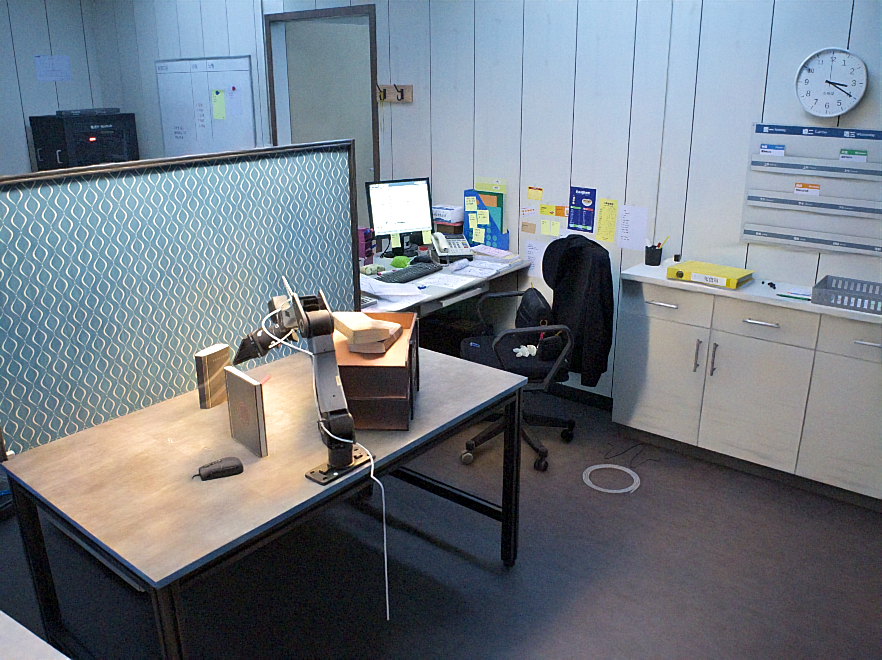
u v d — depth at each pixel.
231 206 2.395
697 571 2.672
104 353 2.150
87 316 2.088
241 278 2.482
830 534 2.869
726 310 3.161
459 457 3.504
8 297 1.907
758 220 3.234
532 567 2.711
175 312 2.310
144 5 5.675
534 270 4.045
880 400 2.856
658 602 2.516
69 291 2.033
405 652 2.307
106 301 2.124
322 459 1.978
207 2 5.194
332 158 2.690
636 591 2.573
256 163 2.437
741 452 3.276
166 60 5.641
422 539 2.883
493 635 2.377
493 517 2.694
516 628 2.407
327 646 2.333
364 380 2.223
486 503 2.714
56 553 2.785
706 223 3.391
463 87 4.034
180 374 2.368
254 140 5.218
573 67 3.605
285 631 2.397
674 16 3.241
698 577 2.639
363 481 1.965
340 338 2.290
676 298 3.290
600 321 3.157
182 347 2.355
